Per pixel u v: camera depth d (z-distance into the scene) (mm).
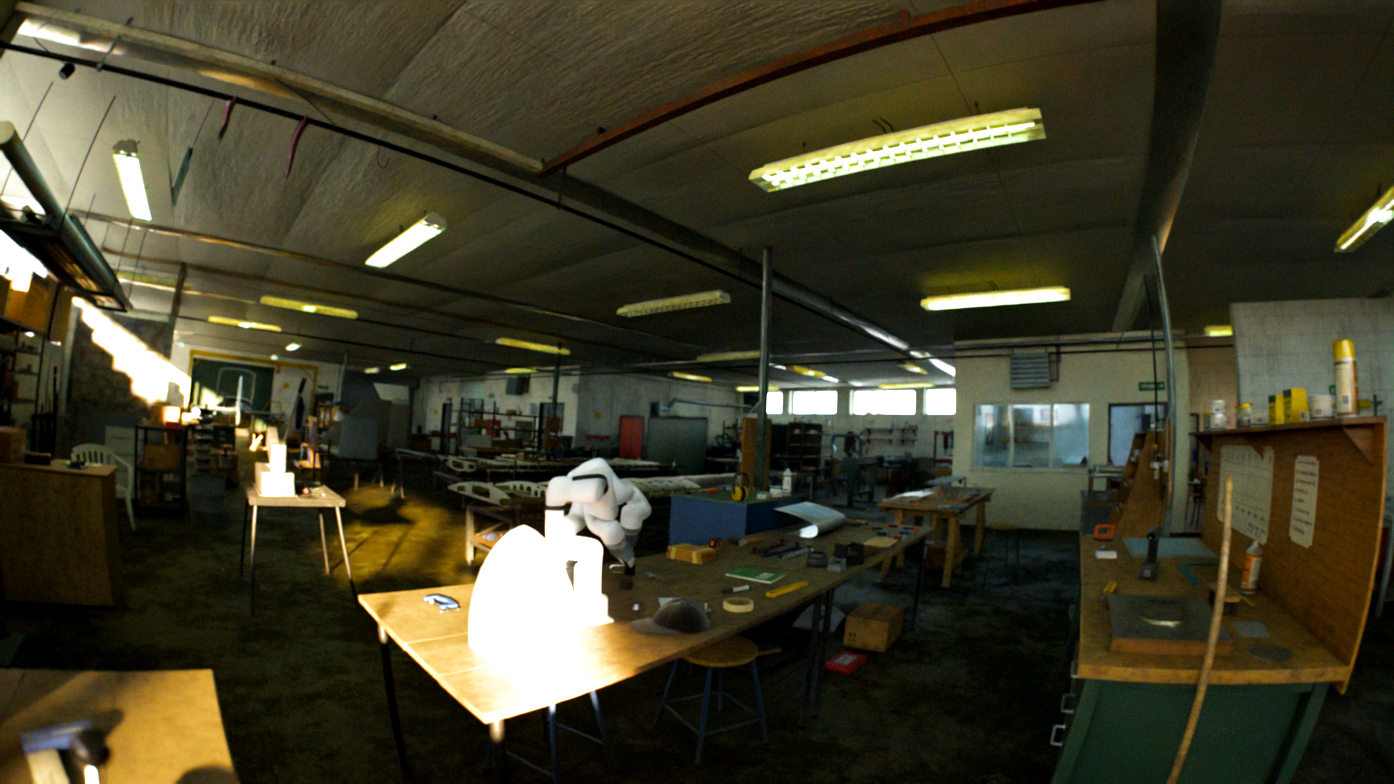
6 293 2056
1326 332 3320
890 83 2088
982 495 5175
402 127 2500
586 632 1387
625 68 2106
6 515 1161
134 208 2520
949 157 2666
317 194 3276
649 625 1453
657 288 6045
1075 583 3871
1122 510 3531
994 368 7562
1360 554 541
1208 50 1217
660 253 4797
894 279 5094
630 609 1627
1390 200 1210
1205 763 657
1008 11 1330
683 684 2427
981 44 1688
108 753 159
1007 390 7391
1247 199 2185
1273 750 540
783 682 2470
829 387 16931
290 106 2101
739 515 3126
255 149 2460
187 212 3201
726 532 3167
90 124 1592
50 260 1785
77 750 136
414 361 14911
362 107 2088
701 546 2445
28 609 1124
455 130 2472
